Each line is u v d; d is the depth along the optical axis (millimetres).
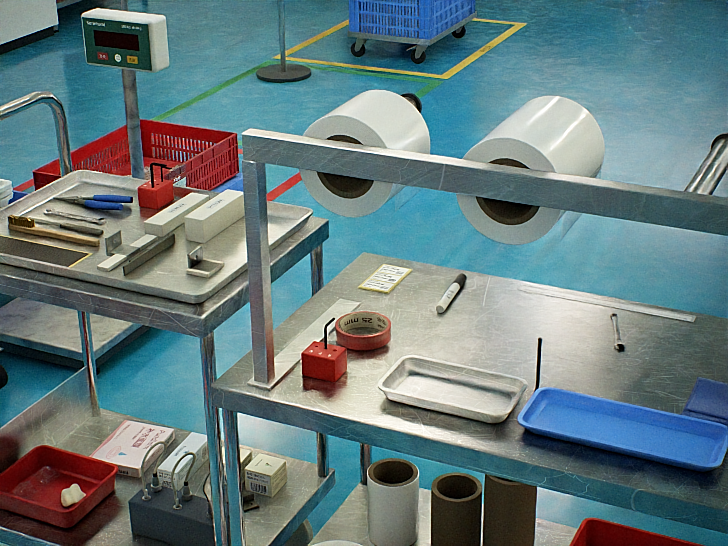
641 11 7067
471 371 1919
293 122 5332
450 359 1998
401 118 1780
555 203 1596
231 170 4536
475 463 1774
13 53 6396
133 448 2647
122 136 4606
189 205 2369
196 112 5472
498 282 2254
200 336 2026
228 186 4489
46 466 2618
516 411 1853
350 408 1866
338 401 1884
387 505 2323
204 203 2406
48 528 2436
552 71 5991
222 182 4489
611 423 1812
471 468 1781
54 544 2392
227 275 2092
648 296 3781
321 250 2374
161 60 3508
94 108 5541
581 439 1750
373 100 1790
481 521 2441
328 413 1856
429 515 2460
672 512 1666
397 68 6068
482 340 2055
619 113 5394
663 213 1538
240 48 6436
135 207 2427
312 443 3067
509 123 1700
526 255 4063
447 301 2158
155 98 5666
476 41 6511
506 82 5834
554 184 1586
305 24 6880
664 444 1761
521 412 1812
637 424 1809
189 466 2574
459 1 6305
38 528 2436
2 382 3291
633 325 2097
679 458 1700
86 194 2493
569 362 1985
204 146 4604
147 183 2432
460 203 1703
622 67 6040
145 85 5854
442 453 1793
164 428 2717
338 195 1782
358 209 1778
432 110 5461
